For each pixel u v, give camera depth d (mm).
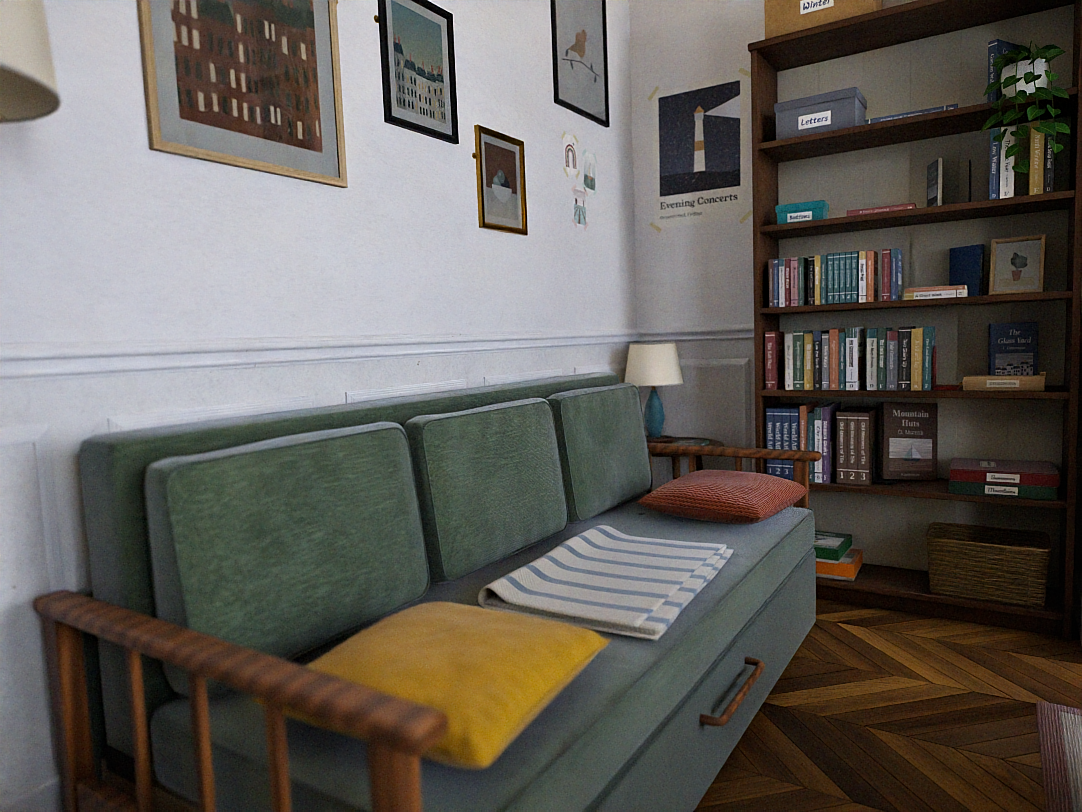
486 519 1760
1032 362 2410
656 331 3246
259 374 1647
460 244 2241
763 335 2748
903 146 2635
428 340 2091
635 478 2478
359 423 1588
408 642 1098
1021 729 1799
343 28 1836
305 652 1311
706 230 3099
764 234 2737
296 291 1728
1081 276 2170
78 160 1320
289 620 1279
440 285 2166
